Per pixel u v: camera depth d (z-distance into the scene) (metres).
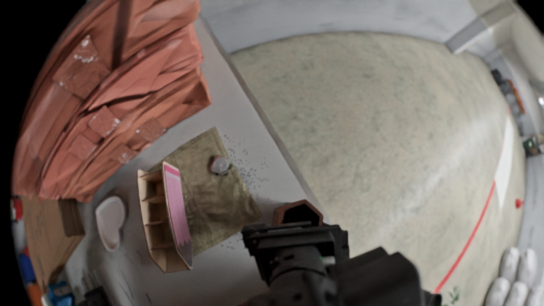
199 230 0.315
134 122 0.207
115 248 0.246
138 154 0.289
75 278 0.187
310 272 0.097
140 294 0.265
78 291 0.183
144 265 0.278
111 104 0.134
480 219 1.797
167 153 0.309
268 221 0.350
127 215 0.274
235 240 0.333
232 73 0.351
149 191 0.261
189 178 0.317
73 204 0.204
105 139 0.179
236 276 0.327
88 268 0.218
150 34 0.095
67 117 0.067
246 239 0.222
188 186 0.316
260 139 0.357
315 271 0.157
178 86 0.227
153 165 0.299
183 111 0.283
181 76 0.218
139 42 0.093
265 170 0.356
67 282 0.164
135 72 0.130
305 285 0.097
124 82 0.127
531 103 2.888
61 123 0.059
